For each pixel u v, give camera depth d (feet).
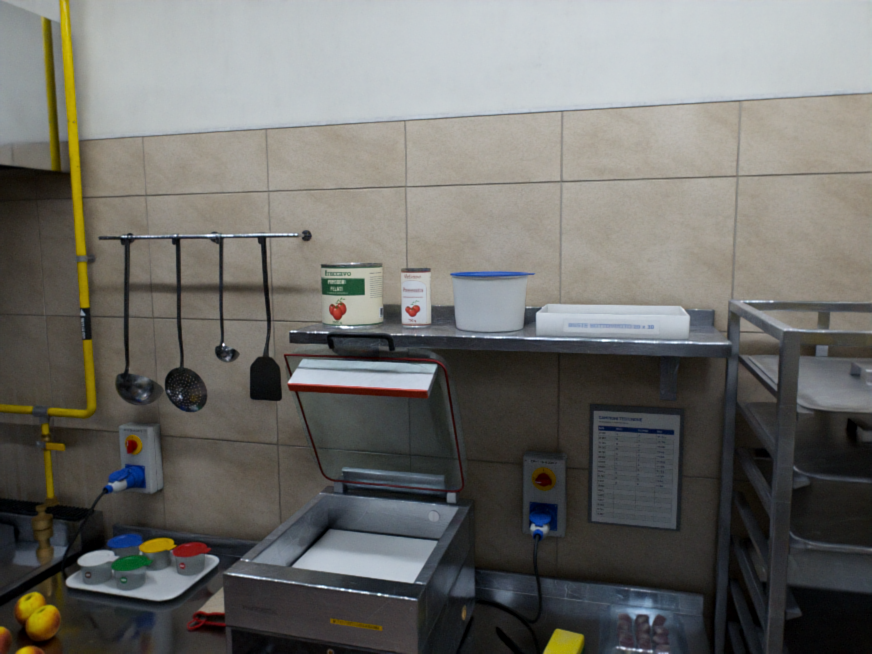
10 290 7.246
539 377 5.823
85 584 6.150
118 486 6.518
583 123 5.484
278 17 6.103
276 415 6.560
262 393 6.146
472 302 5.123
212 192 6.458
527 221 5.696
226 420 6.711
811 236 5.137
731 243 5.293
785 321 5.254
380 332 5.184
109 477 6.564
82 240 6.726
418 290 5.395
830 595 5.010
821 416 4.690
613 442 5.704
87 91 6.731
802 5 4.998
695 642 5.191
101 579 6.241
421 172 5.890
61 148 6.640
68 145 6.724
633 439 5.657
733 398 5.160
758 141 5.159
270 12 6.118
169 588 6.069
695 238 5.359
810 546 3.584
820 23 4.980
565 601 5.808
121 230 6.781
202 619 5.550
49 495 7.204
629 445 5.671
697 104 5.242
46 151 6.467
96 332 7.008
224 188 6.419
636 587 5.708
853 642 4.420
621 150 5.430
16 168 6.382
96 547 7.099
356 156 6.031
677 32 5.244
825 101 5.008
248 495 6.744
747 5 5.094
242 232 6.422
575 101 5.506
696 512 5.602
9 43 6.044
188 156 6.482
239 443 6.702
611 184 5.481
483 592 5.972
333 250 6.195
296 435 6.520
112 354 6.986
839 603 4.898
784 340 3.412
